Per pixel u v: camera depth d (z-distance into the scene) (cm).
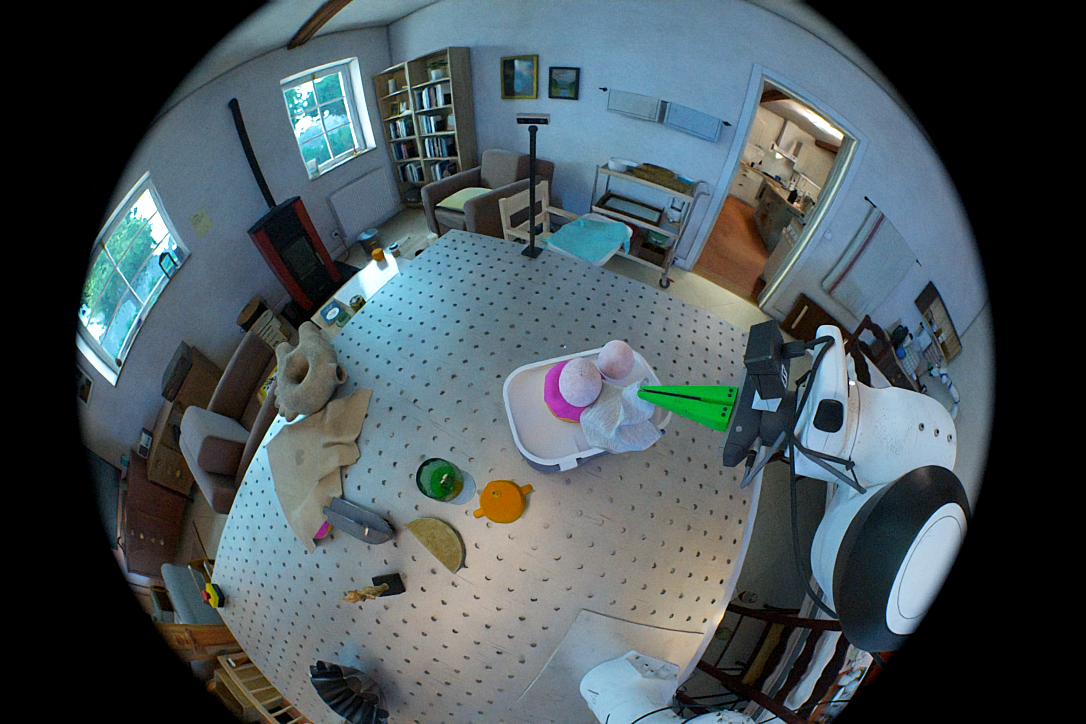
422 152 205.5
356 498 47.2
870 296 97.1
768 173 318.2
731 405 20.6
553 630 35.1
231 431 67.9
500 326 72.2
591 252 106.4
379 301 78.3
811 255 129.0
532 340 69.9
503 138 191.1
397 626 32.8
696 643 29.1
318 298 193.6
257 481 45.0
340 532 42.5
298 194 150.6
